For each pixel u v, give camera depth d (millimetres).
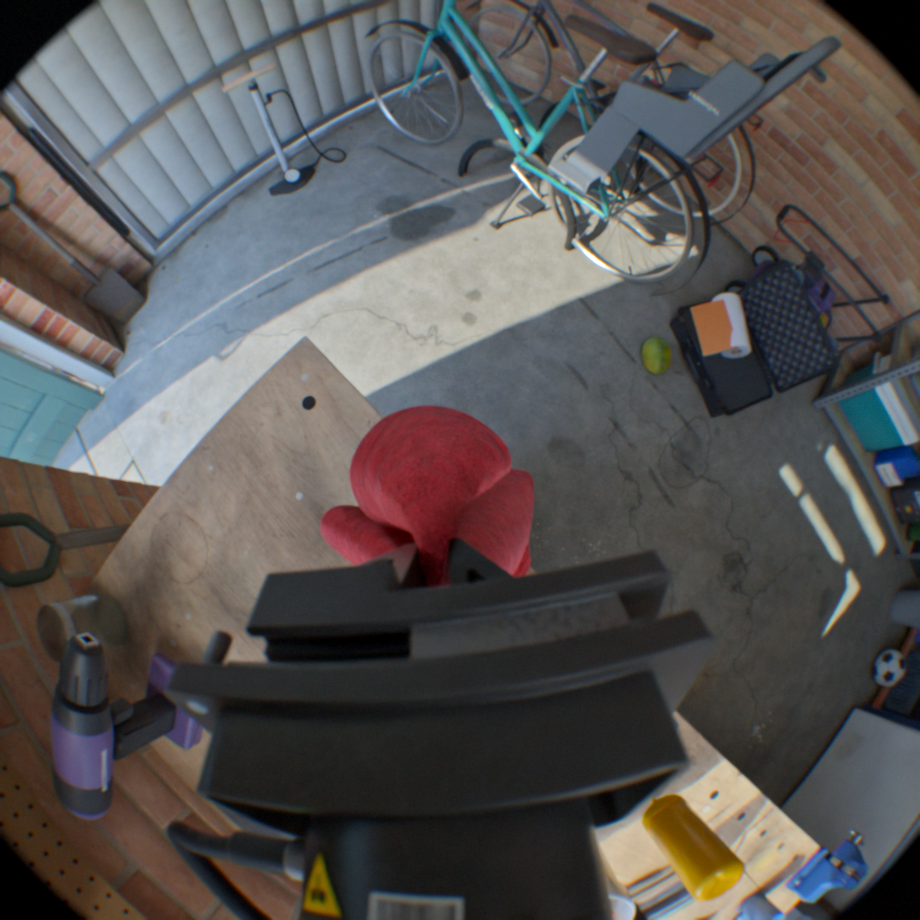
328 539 284
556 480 1349
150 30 536
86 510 630
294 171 1441
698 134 585
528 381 1397
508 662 59
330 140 1575
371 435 221
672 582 1307
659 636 58
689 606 1294
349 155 1555
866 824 601
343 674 60
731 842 376
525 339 1421
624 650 57
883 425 1131
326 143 1571
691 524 1339
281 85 1195
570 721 51
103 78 568
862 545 1344
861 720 1074
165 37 610
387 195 1513
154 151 1026
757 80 373
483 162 1560
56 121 549
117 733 228
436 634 69
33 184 629
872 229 864
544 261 1477
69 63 403
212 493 445
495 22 1323
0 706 200
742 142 1100
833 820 773
